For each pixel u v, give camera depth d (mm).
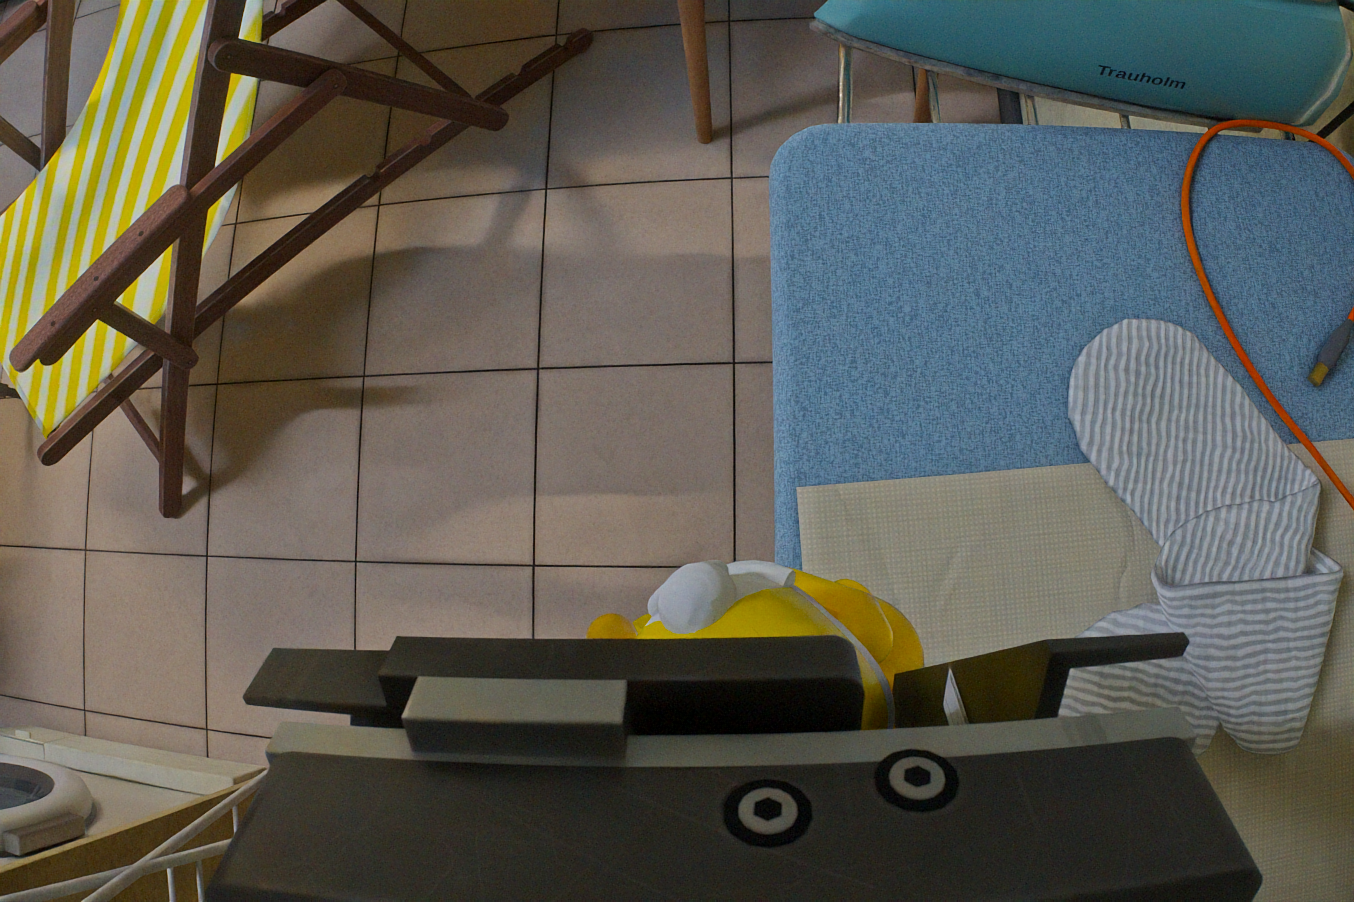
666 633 179
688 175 1327
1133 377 373
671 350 1295
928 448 387
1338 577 332
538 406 1309
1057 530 375
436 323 1346
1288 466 358
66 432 1038
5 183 1529
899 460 388
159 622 1348
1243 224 381
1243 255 379
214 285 1412
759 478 1256
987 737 84
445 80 1277
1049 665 95
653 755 84
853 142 409
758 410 1268
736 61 1343
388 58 1427
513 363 1322
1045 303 389
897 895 67
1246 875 65
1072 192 393
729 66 1346
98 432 1410
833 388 396
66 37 1037
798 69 1328
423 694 86
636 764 83
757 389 1272
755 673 88
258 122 1446
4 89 1572
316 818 75
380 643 1294
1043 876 67
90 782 1159
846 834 73
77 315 860
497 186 1364
